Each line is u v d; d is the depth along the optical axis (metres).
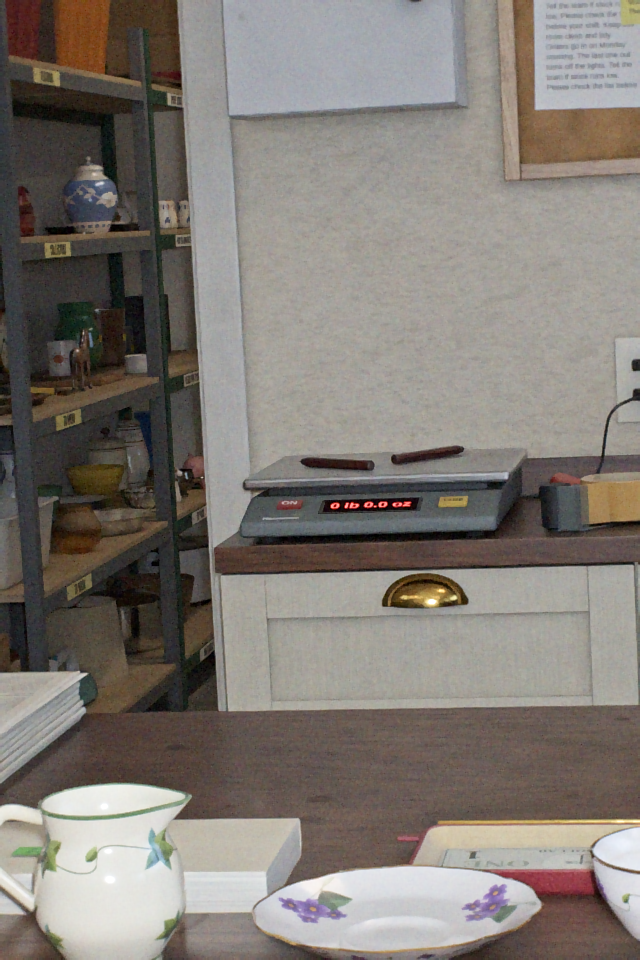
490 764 1.542
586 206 3.101
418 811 1.430
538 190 3.109
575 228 3.107
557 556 2.738
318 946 1.140
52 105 6.645
